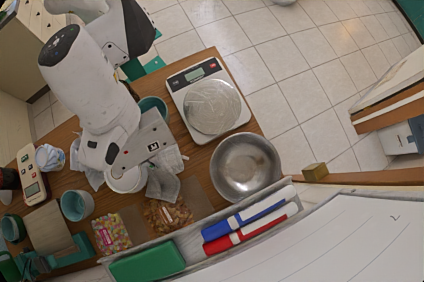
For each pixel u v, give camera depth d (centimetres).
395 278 7.2
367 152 149.4
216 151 49.9
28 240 50.2
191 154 56.6
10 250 48.6
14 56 93.4
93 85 22.9
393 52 167.7
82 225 52.5
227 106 56.0
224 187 52.6
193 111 55.6
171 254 23.8
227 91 56.6
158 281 24.1
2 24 65.8
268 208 25.9
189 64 60.4
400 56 167.6
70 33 19.1
